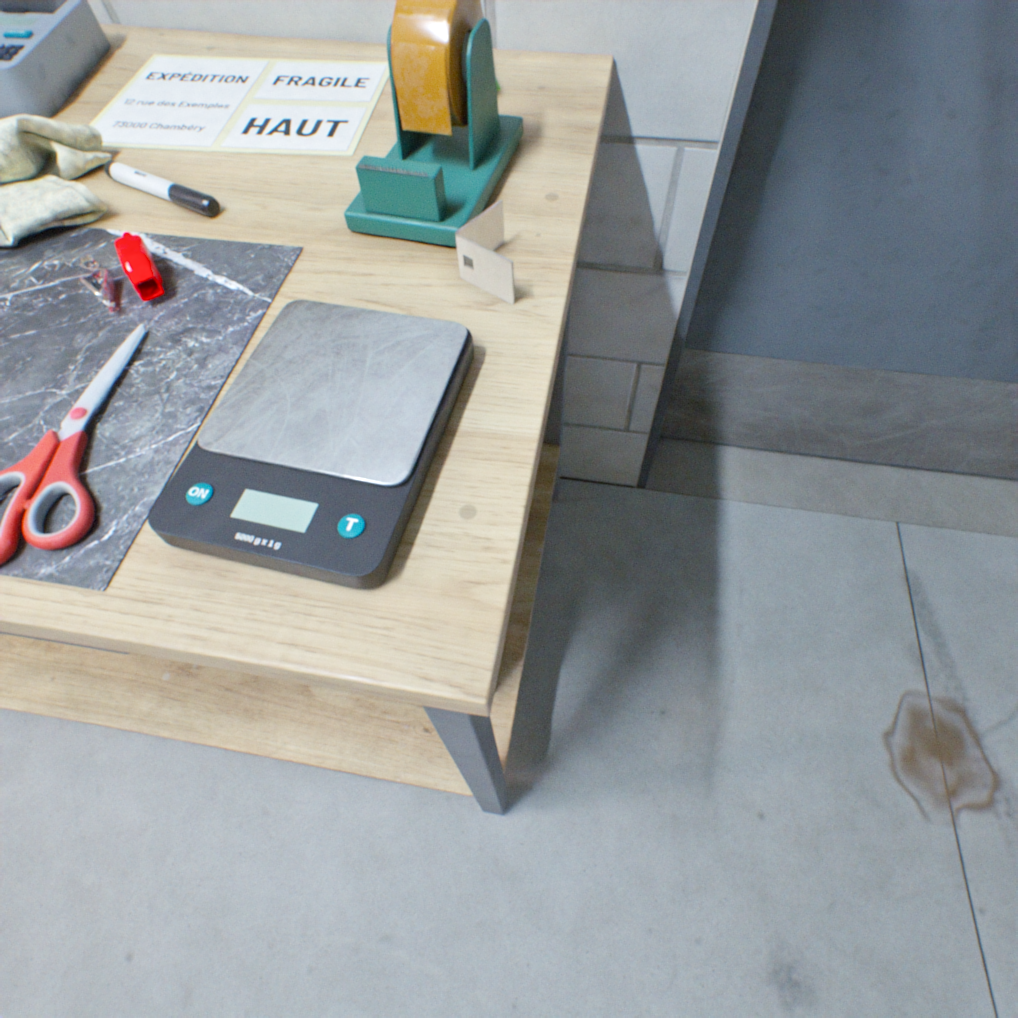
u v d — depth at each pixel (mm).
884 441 1420
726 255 1102
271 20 776
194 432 431
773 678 1225
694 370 1342
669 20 705
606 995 964
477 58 515
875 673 1225
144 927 1028
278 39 782
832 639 1265
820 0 789
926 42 807
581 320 1089
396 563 373
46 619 359
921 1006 952
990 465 1426
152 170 621
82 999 982
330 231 558
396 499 372
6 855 1092
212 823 1108
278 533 361
